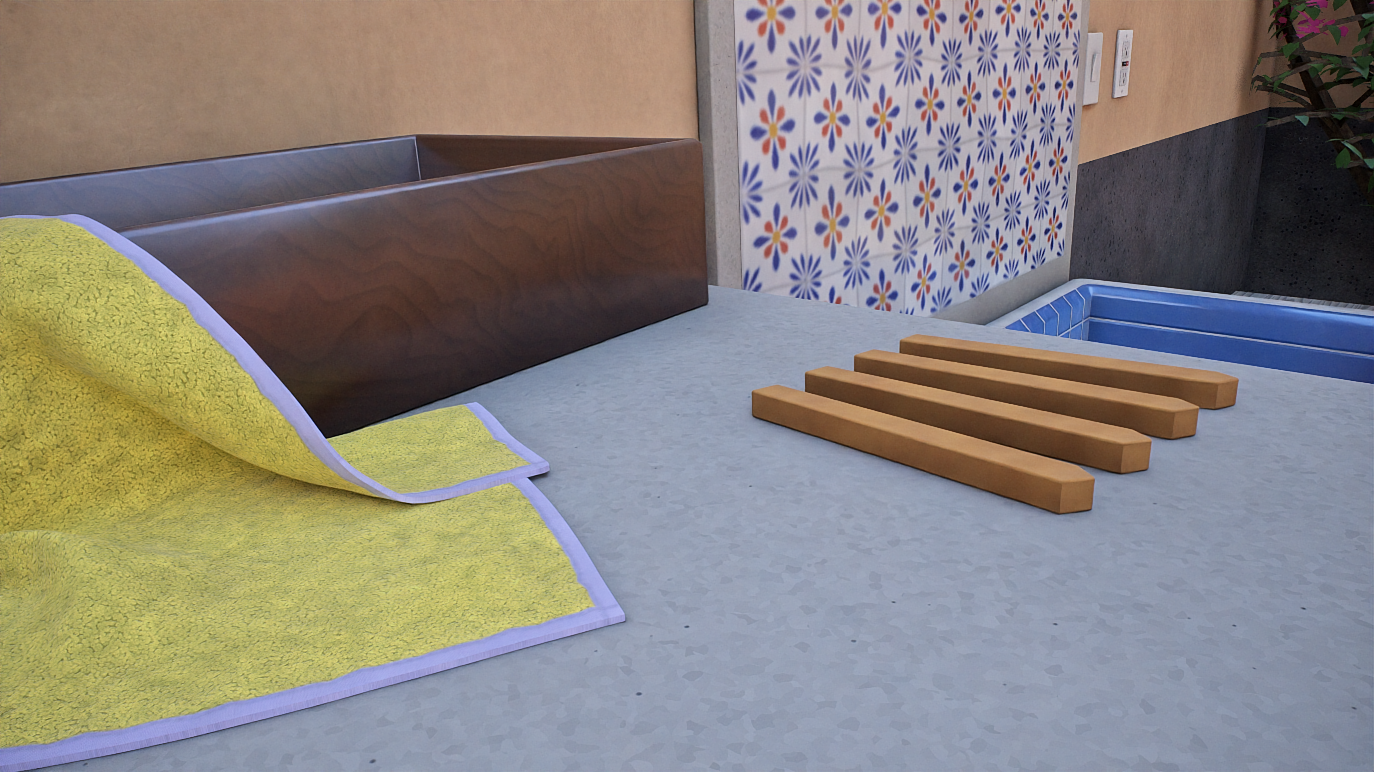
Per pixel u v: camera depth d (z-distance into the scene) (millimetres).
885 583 254
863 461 329
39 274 277
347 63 650
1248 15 2352
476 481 318
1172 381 362
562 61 788
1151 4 1814
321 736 206
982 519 285
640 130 868
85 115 540
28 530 268
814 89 1020
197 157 589
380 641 235
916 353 421
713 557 271
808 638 232
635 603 251
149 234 308
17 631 245
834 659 223
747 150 954
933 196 1258
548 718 208
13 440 282
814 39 1004
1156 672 213
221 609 252
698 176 515
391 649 232
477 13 719
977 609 240
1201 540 266
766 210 995
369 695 219
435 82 704
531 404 399
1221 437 333
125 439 311
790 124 999
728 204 948
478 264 412
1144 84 1862
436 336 402
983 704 206
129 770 198
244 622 246
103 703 216
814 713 206
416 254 387
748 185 965
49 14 518
